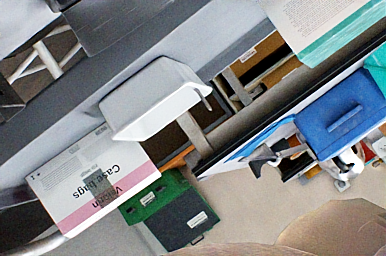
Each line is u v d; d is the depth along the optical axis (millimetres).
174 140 6718
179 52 1489
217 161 3198
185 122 3260
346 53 3168
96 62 1275
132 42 1261
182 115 3262
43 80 4829
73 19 1057
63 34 4395
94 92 1277
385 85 3171
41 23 1183
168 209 6598
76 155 1592
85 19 1064
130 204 6358
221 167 3421
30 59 3525
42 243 1701
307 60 1359
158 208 6592
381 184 6456
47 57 3483
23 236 7005
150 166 1586
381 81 3179
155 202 6320
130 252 6859
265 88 6557
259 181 6607
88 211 1581
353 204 178
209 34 1508
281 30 1323
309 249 169
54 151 1559
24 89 4767
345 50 3169
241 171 6630
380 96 3306
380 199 6458
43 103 1296
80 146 1594
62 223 1580
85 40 1085
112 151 1591
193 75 1543
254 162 3863
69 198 1585
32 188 1588
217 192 6661
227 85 6340
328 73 3131
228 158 3300
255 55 6109
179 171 6528
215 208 6664
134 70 1414
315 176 6516
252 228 6616
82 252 6924
